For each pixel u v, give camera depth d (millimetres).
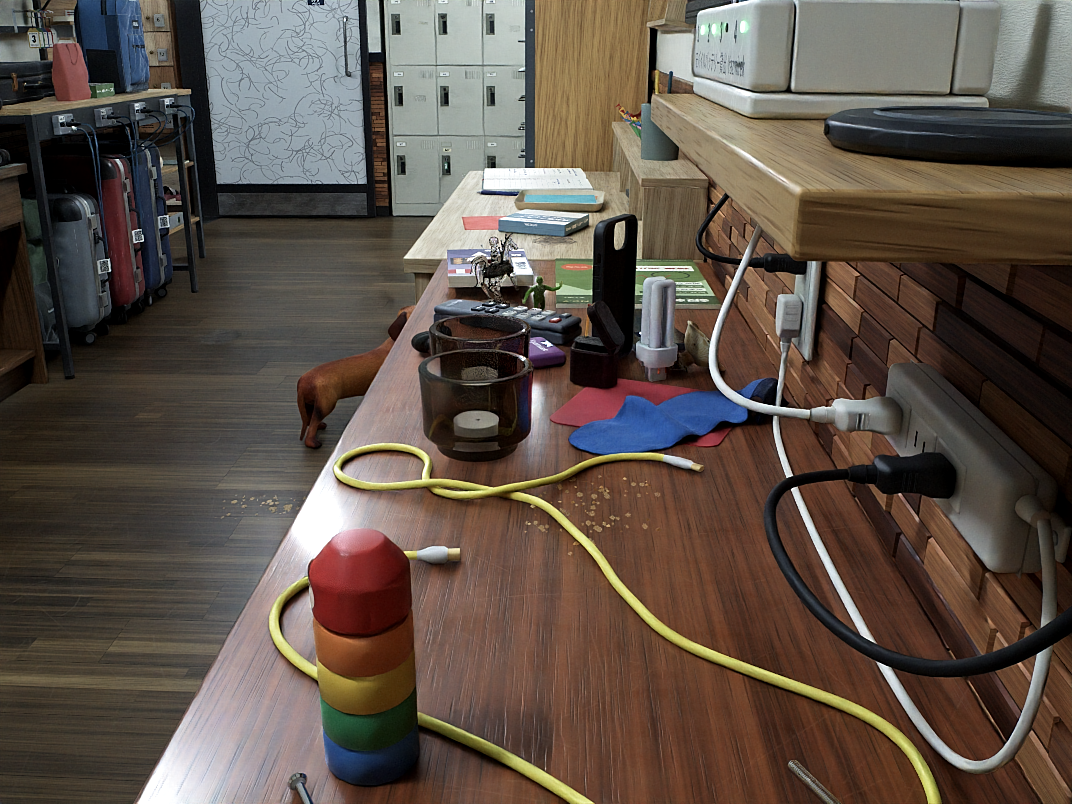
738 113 487
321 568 432
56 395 3200
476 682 535
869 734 494
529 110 3791
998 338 523
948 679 536
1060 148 284
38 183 3131
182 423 2968
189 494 2505
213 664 549
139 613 1982
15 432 2896
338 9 5936
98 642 1885
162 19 6089
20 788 1508
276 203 6329
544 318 1142
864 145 310
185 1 5982
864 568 651
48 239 3192
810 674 542
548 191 2209
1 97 3182
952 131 290
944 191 240
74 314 3655
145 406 3105
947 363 588
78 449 2777
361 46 5988
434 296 1336
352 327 3957
